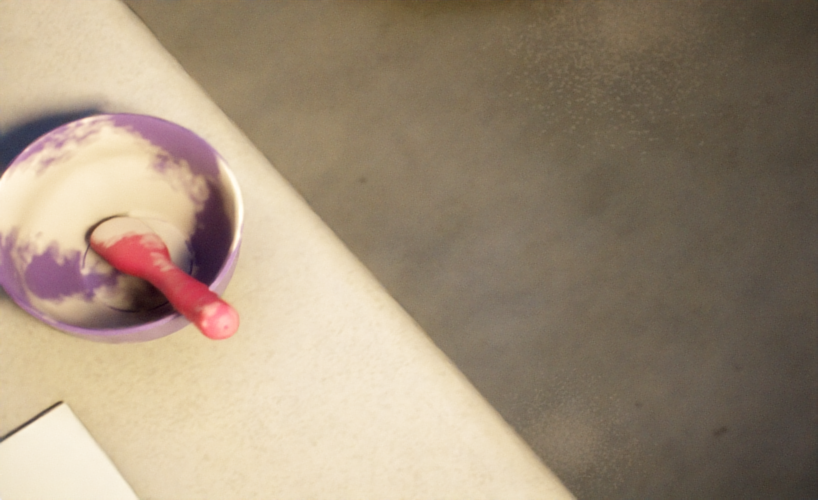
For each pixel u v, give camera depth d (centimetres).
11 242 80.7
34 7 90.2
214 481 81.1
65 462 80.8
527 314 175.9
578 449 170.9
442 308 176.4
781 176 180.4
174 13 189.1
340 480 81.0
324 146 183.1
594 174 181.1
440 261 178.2
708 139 182.1
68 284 83.4
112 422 82.3
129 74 88.7
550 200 180.2
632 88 184.4
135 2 189.7
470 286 177.2
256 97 185.3
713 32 186.5
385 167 182.0
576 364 174.0
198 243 84.3
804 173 180.5
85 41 89.4
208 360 83.2
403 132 183.4
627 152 181.9
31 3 90.3
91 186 84.0
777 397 172.2
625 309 175.8
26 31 89.7
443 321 175.9
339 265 84.8
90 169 83.4
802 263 177.0
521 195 180.5
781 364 173.4
